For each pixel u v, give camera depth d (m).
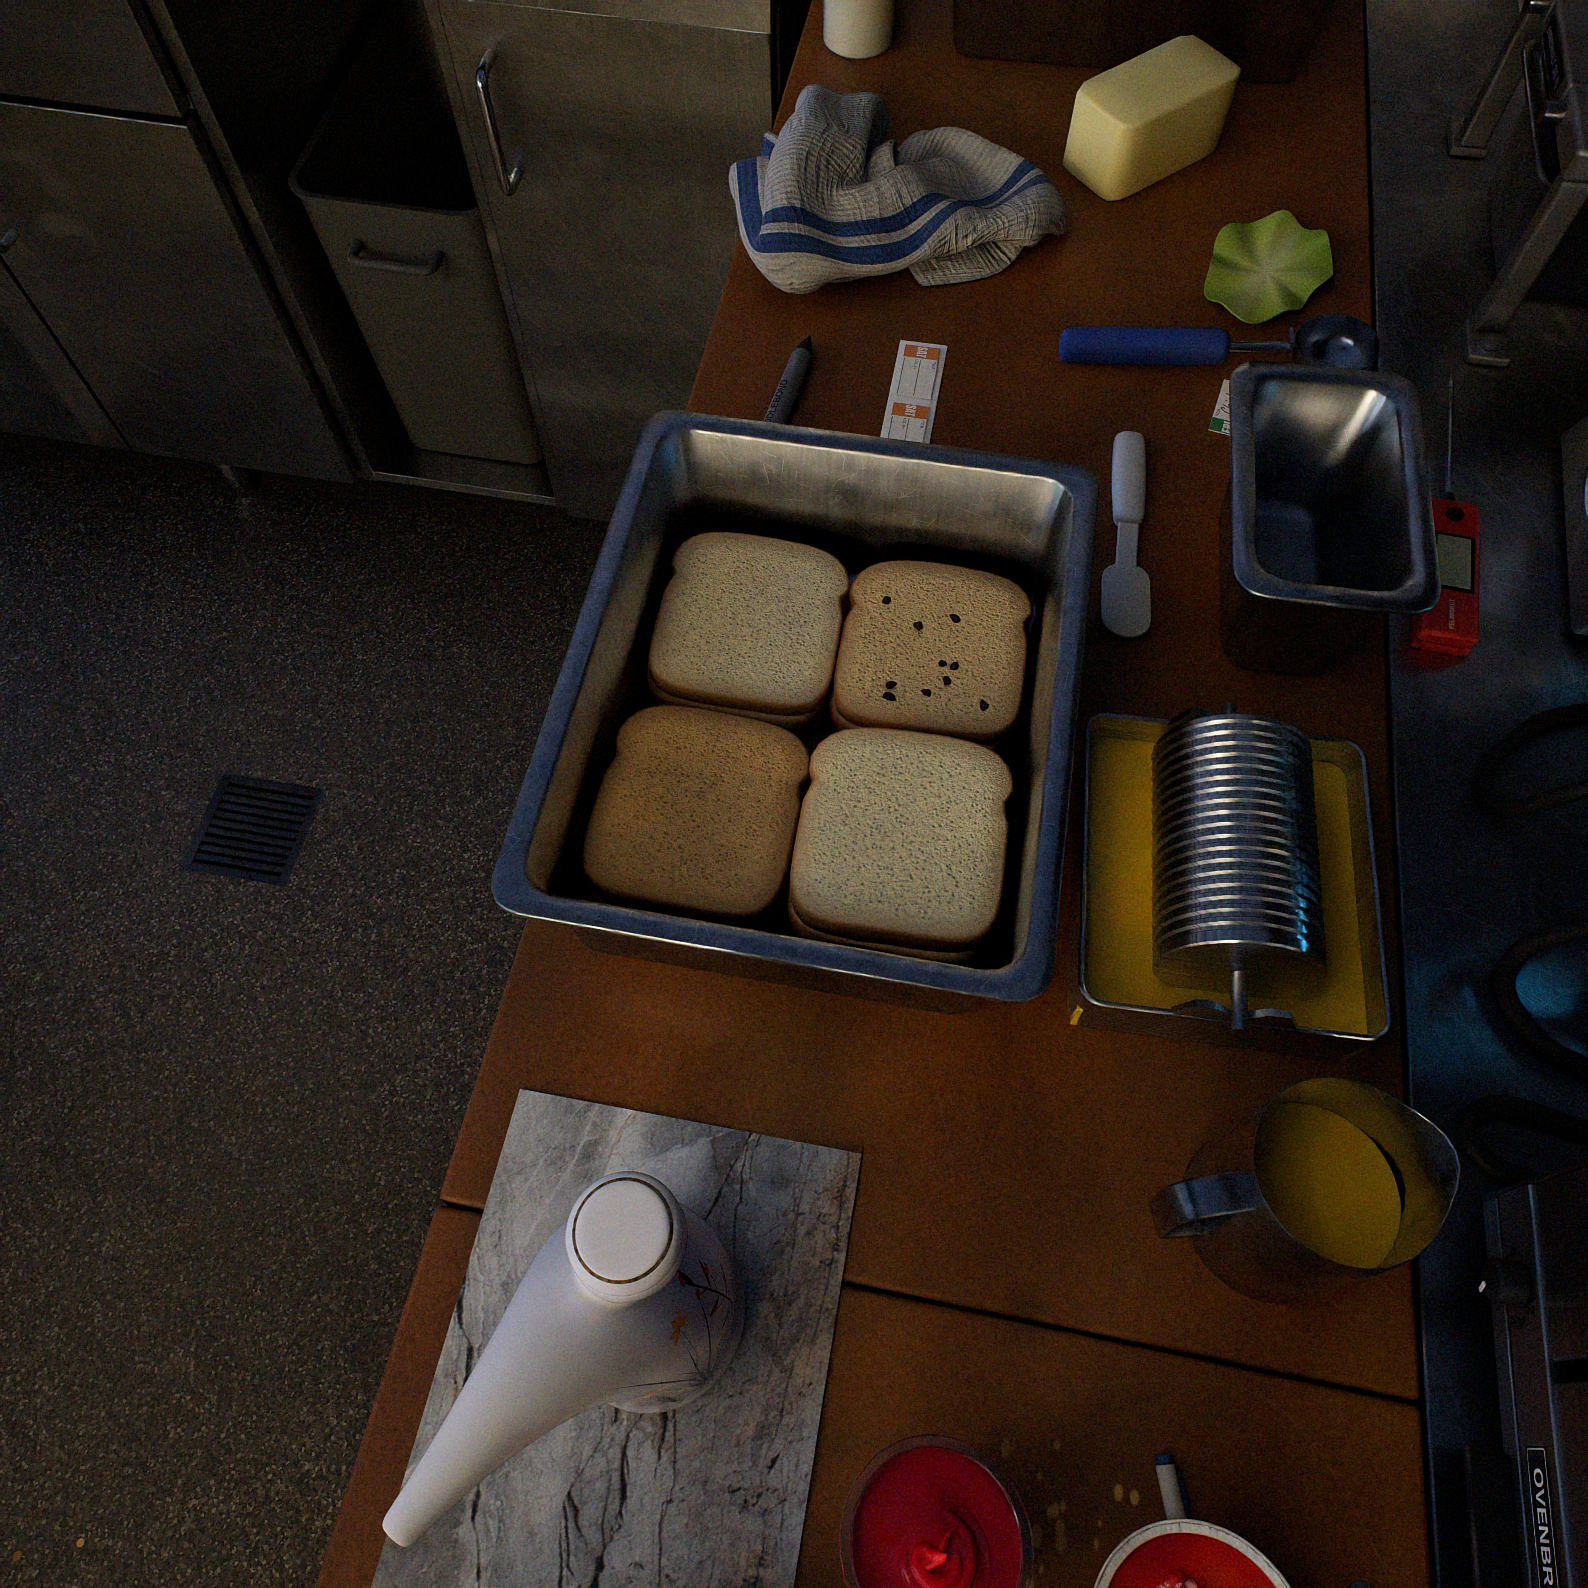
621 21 1.123
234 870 1.665
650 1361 0.457
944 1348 0.576
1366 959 0.627
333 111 1.500
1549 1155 0.616
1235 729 0.621
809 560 0.741
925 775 0.647
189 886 1.654
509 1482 0.551
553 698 0.629
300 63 1.454
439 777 1.730
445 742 1.756
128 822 1.700
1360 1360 0.573
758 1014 0.653
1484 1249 0.595
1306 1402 0.565
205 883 1.656
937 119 1.006
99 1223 1.453
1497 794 0.695
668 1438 0.558
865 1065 0.639
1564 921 0.674
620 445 1.607
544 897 0.577
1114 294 0.908
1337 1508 0.546
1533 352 0.876
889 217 0.896
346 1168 1.479
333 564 1.909
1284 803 0.602
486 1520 0.544
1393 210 0.948
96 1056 1.546
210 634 1.848
